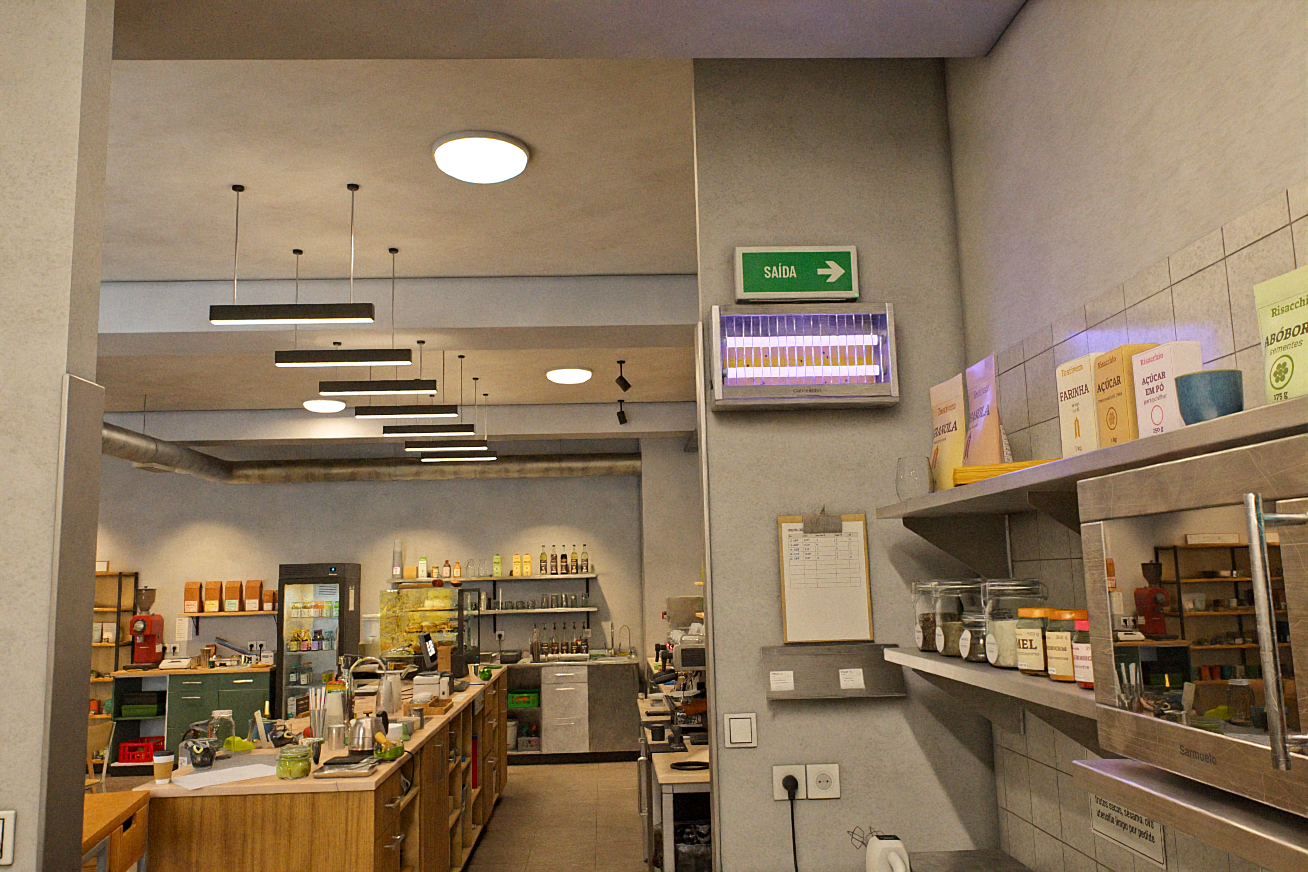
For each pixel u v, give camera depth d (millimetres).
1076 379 1678
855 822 2497
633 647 9599
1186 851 1689
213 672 9058
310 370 7090
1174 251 1695
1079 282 2031
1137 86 1800
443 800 4762
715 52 2432
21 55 1780
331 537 9858
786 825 2489
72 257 1735
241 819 3335
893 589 2581
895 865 1992
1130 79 1823
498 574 9676
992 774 2526
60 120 1767
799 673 2507
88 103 1800
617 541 9965
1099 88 1935
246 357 6642
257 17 2233
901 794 2511
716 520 2587
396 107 3221
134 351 5301
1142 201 1791
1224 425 1085
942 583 2154
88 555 1745
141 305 4935
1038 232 2216
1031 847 2309
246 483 9394
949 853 2300
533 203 4069
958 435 2300
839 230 2709
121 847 2970
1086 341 2000
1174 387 1390
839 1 2229
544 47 2389
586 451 10077
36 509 1672
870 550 2592
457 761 5363
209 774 3542
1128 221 1839
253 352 5393
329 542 9851
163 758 3393
